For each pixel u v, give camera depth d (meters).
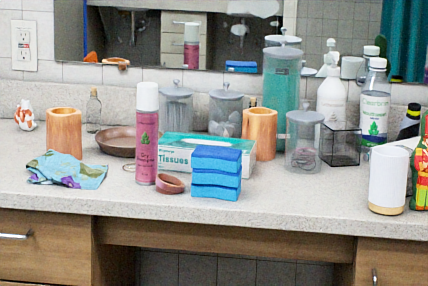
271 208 1.670
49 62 2.204
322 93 2.027
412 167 1.669
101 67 2.192
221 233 1.746
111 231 1.771
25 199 1.701
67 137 1.884
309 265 2.249
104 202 1.684
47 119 1.903
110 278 1.948
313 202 1.712
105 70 2.192
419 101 2.123
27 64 2.206
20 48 2.197
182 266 2.288
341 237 1.720
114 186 1.757
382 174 1.639
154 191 1.737
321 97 2.030
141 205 1.677
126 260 2.153
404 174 1.643
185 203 1.678
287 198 1.729
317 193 1.765
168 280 2.302
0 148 1.976
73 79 2.207
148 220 1.757
